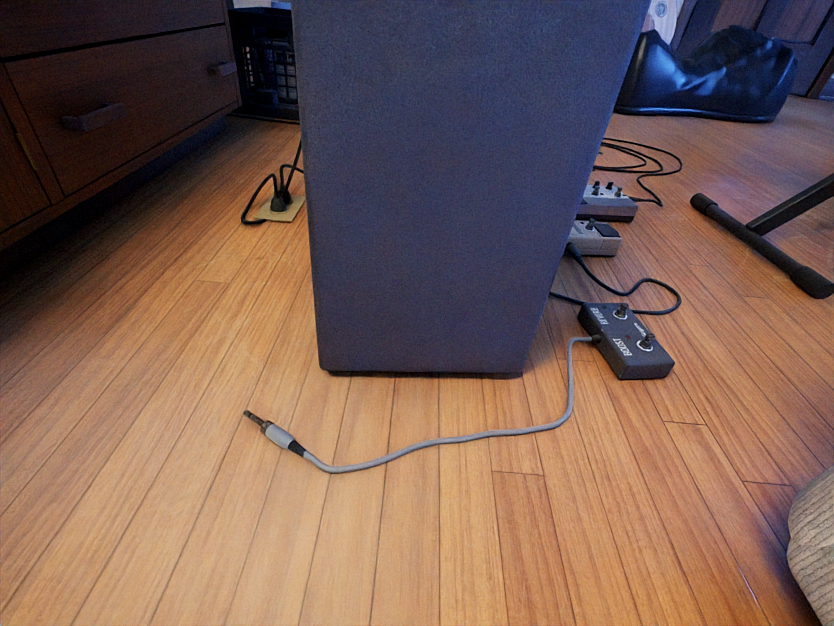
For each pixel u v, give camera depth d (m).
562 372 0.517
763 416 0.487
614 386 0.505
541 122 0.311
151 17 0.750
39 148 0.554
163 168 0.897
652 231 0.867
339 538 0.342
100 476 0.366
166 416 0.420
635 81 1.705
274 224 0.754
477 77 0.289
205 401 0.438
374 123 0.304
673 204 0.999
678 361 0.551
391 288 0.398
